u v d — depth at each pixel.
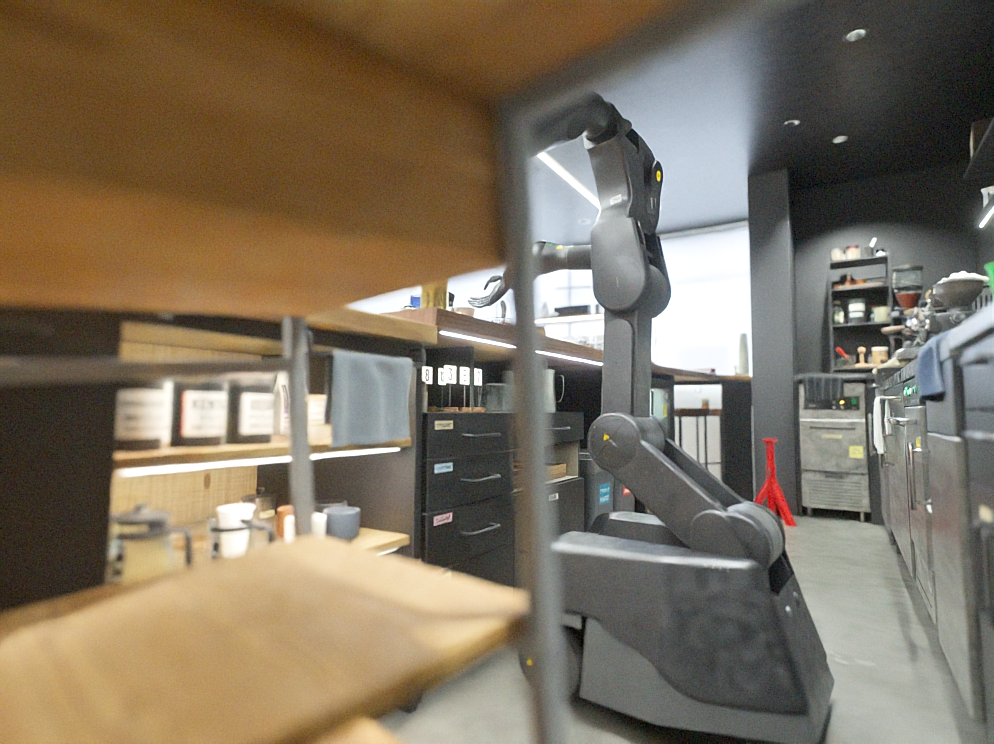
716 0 0.384
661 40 0.412
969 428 1.048
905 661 1.598
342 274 0.539
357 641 0.471
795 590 1.337
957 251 3.852
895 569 2.523
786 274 3.913
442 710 1.310
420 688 0.429
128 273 0.488
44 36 0.287
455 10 0.398
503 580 1.653
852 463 3.594
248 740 0.347
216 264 0.471
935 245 3.916
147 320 0.828
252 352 1.580
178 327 0.868
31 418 0.696
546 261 1.827
